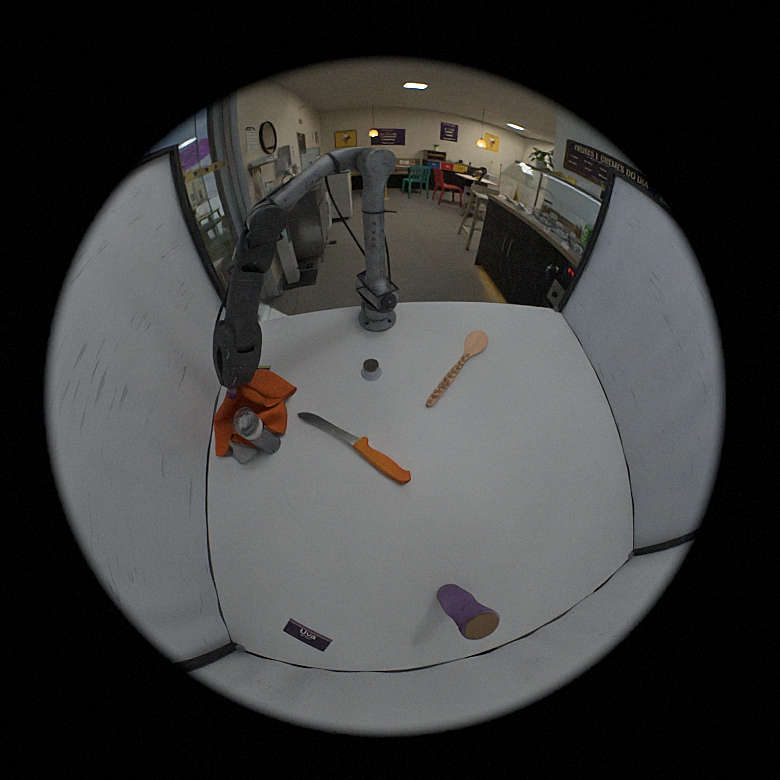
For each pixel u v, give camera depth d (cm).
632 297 35.1
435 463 48.4
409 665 24.4
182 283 36.7
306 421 53.0
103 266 9.7
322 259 223.0
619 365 47.9
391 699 12.3
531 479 45.5
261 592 33.1
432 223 285.3
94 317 11.5
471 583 35.3
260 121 59.7
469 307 71.2
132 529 16.0
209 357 52.9
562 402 54.7
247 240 29.4
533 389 56.7
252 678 10.9
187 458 39.7
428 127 268.2
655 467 29.9
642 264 25.4
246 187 98.0
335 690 14.7
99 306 12.2
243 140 59.9
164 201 18.5
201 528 37.1
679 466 18.8
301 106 108.3
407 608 33.3
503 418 53.0
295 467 47.9
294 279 203.8
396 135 296.7
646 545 22.6
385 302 55.9
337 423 52.9
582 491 42.3
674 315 19.0
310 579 36.2
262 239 29.3
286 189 25.5
